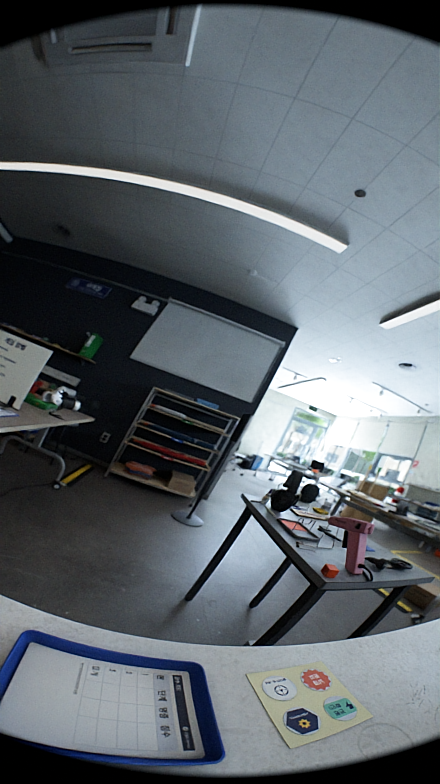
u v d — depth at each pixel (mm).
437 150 502
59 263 2641
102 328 2674
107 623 533
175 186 1315
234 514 2445
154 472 2604
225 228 1737
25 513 1042
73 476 1850
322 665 137
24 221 2117
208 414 2789
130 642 140
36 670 62
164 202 1561
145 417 2659
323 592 390
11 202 1716
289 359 4386
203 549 1448
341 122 558
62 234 2332
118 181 1362
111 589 750
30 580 593
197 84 457
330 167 883
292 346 3778
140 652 129
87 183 1405
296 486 841
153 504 1999
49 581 640
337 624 781
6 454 1633
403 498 3351
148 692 75
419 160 609
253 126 720
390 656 143
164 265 2620
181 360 2785
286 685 103
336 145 717
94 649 108
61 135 833
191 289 2925
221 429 2752
